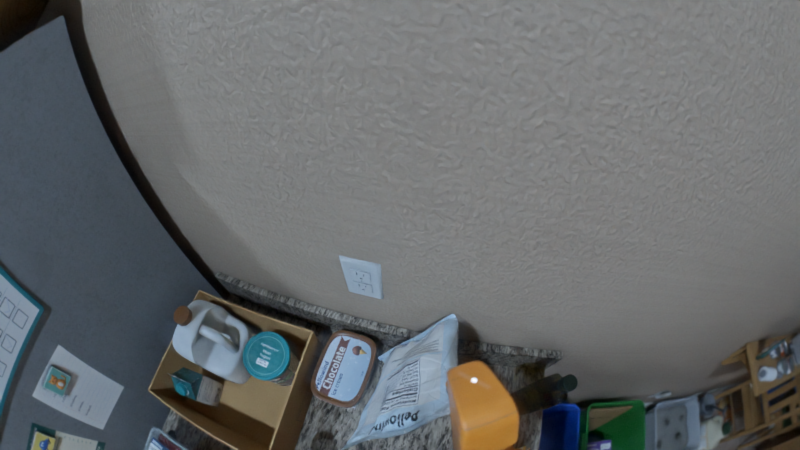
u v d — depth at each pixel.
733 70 0.100
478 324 0.506
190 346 0.440
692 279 0.278
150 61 0.253
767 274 0.198
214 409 0.499
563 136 0.218
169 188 0.462
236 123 0.302
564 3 0.143
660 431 0.821
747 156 0.135
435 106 0.235
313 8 0.192
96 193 0.331
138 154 0.413
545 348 0.535
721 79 0.113
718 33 0.090
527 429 0.481
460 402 0.192
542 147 0.233
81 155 0.284
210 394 0.487
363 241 0.401
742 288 0.245
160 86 0.282
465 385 0.207
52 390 0.171
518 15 0.162
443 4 0.172
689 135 0.164
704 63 0.116
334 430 0.504
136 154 0.415
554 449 0.813
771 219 0.149
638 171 0.212
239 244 0.528
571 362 0.577
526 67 0.188
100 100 0.328
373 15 0.189
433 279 0.427
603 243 0.288
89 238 0.321
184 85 0.274
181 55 0.243
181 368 0.474
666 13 0.109
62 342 0.231
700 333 0.375
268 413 0.515
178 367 0.494
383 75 0.226
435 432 0.501
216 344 0.520
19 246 0.164
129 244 0.422
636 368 0.566
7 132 0.120
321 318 0.634
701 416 0.778
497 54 0.188
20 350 0.127
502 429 0.175
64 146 0.244
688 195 0.202
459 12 0.173
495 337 0.535
